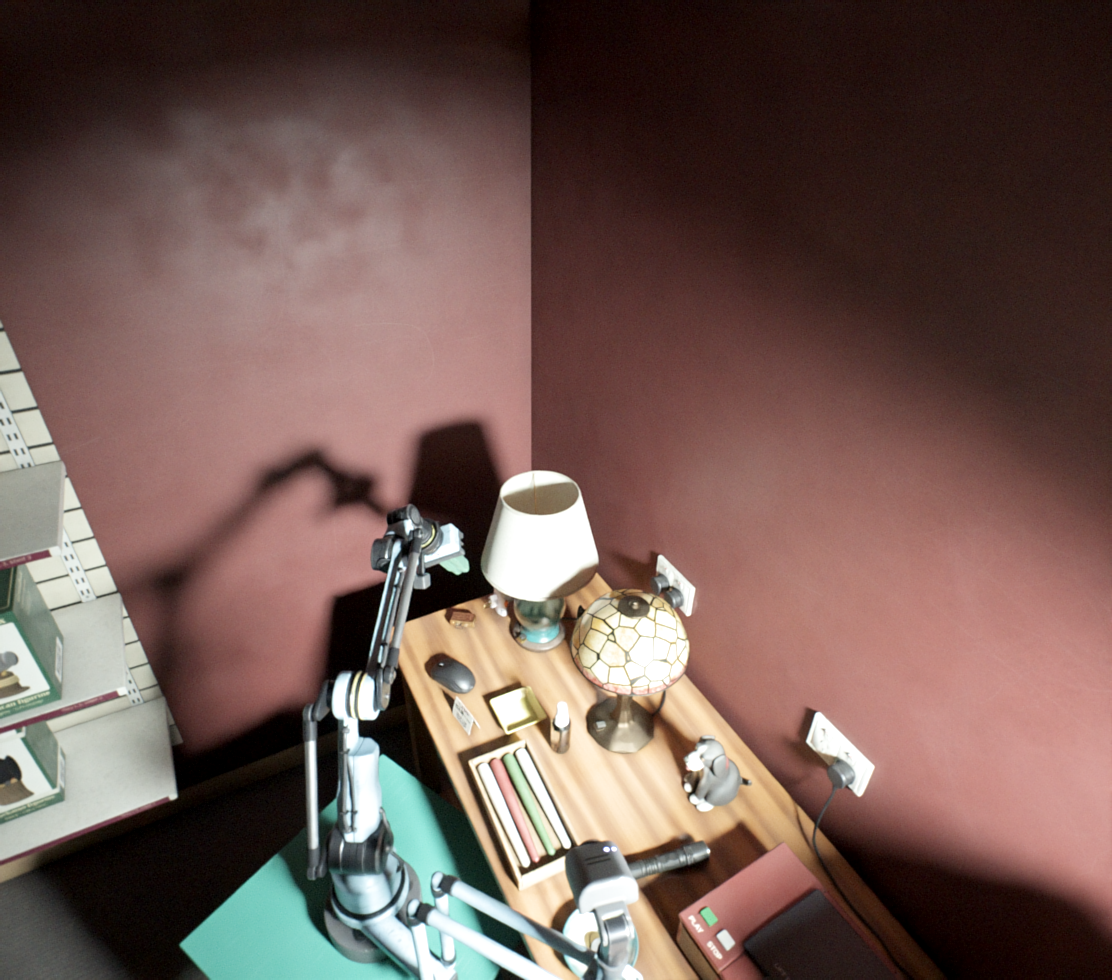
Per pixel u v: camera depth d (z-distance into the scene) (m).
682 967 1.054
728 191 1.070
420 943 0.963
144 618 1.695
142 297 1.358
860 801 1.152
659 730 1.394
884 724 1.062
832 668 1.132
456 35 1.387
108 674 1.425
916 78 0.777
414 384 1.723
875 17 0.800
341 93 1.345
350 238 1.483
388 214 1.495
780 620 1.216
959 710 0.936
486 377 1.809
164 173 1.277
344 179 1.422
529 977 0.833
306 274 1.478
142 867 1.904
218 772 2.049
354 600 1.968
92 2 1.122
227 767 2.055
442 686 1.470
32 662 1.307
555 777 1.305
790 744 1.279
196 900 1.839
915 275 0.836
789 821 1.245
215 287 1.409
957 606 0.899
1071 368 0.712
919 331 0.850
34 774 1.505
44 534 1.229
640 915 1.112
